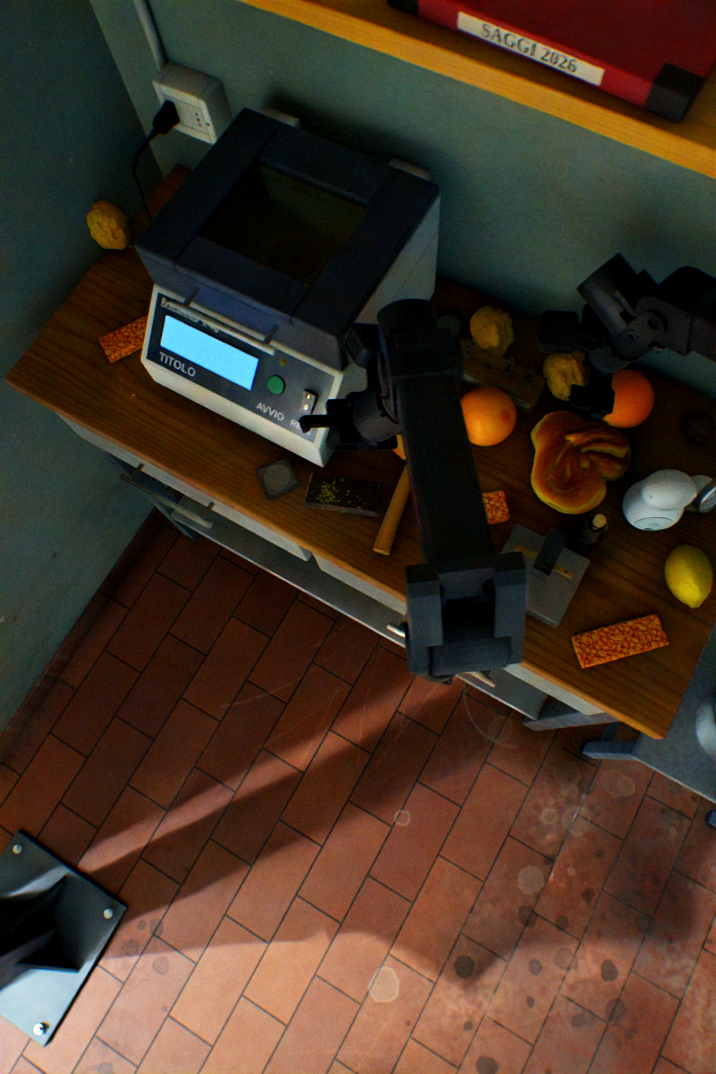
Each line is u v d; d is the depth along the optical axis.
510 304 1.092
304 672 1.785
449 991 1.552
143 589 1.870
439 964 1.569
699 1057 1.490
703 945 1.556
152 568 1.887
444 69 0.533
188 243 0.849
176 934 1.611
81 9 0.961
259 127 0.900
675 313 0.710
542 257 0.963
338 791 1.693
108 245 1.101
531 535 0.932
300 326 0.814
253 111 0.909
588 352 0.886
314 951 1.588
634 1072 1.487
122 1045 1.545
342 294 0.814
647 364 1.046
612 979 1.544
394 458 1.002
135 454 1.050
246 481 1.001
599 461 0.939
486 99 0.784
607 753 1.467
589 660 0.889
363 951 1.584
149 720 1.764
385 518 0.958
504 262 1.013
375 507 0.958
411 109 0.852
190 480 1.007
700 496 0.901
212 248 0.843
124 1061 1.535
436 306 1.077
